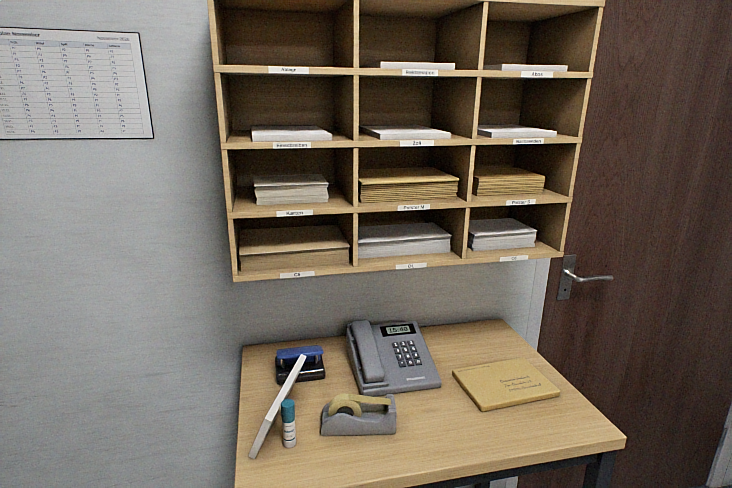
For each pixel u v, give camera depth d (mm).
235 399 1275
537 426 939
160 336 1168
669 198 1403
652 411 1695
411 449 876
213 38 764
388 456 858
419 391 1041
